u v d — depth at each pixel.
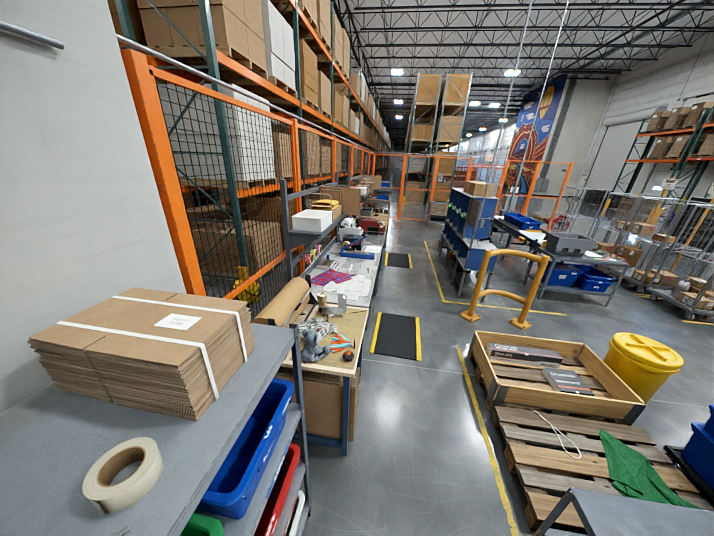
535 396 2.167
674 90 14.470
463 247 4.443
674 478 1.709
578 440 1.940
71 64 0.704
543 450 1.862
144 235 0.976
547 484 1.657
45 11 0.639
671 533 1.081
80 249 0.776
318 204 2.475
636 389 2.345
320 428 1.863
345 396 1.610
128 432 0.592
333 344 1.720
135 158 0.911
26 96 0.625
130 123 0.880
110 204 0.846
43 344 0.595
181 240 1.153
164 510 0.464
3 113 0.591
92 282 0.817
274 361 0.825
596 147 20.147
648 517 1.133
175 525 0.449
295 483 1.251
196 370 0.604
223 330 0.689
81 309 0.794
